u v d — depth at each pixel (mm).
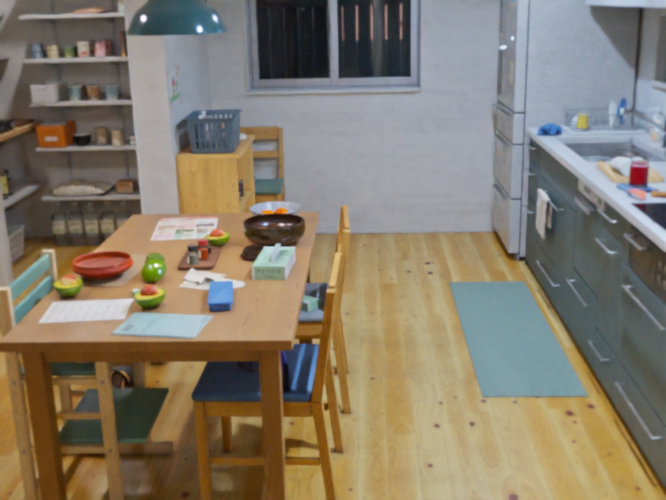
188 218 3787
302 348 3041
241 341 2424
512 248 5367
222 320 2575
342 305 4698
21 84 5917
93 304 2737
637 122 5012
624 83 5051
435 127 5885
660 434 2883
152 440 3305
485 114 5846
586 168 3888
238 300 2743
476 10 5654
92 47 5698
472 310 4562
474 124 5868
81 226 5957
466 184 5989
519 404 3518
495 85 5787
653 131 4504
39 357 2513
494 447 3190
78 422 2873
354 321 4462
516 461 3091
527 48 5038
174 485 2993
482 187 5991
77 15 5476
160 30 2759
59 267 5504
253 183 5478
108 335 2481
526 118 5132
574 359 3934
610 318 3463
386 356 4018
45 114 5970
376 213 6075
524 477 2987
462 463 3087
